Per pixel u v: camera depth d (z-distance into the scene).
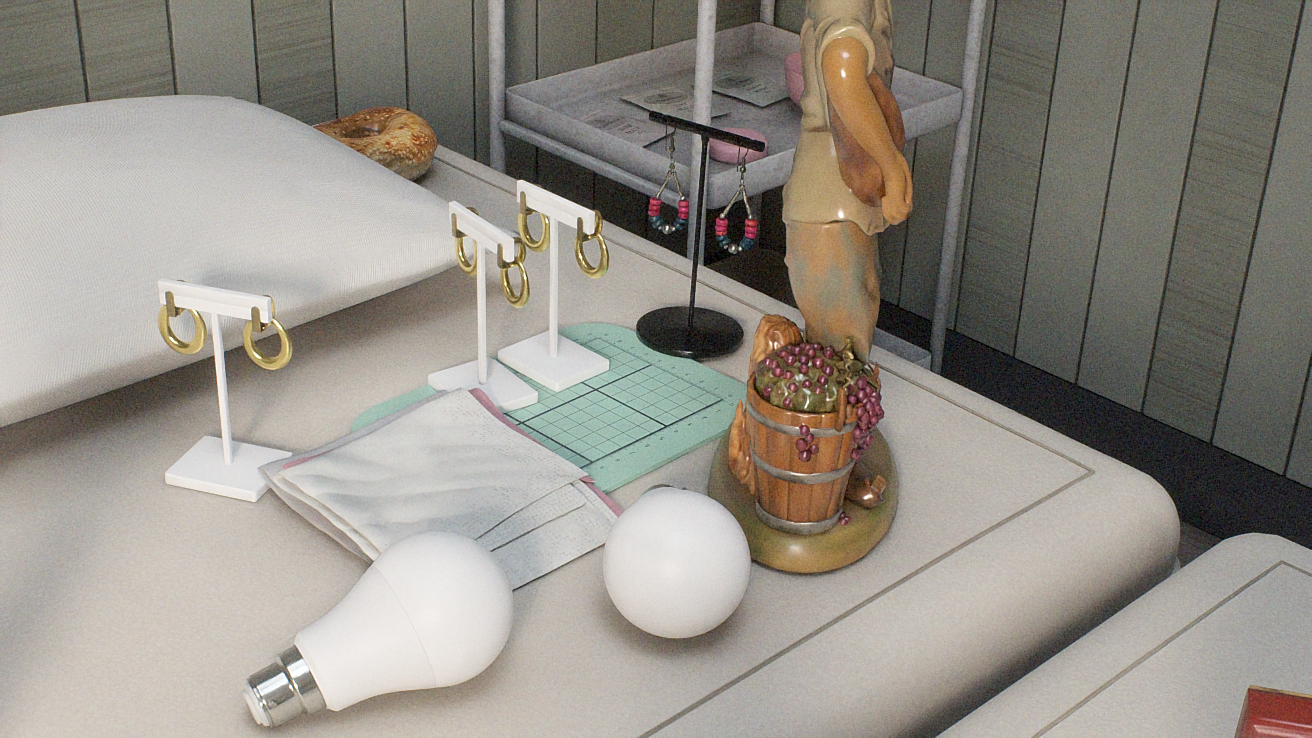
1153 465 2.166
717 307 1.005
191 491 0.815
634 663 0.719
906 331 2.394
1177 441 2.130
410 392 0.898
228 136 0.956
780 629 0.742
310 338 0.951
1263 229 1.956
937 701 0.750
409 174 1.126
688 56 2.217
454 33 2.045
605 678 0.710
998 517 0.825
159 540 0.779
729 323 0.972
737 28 2.261
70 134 0.933
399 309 0.985
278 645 0.718
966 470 0.858
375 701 0.690
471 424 0.842
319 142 1.000
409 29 1.999
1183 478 2.140
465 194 1.133
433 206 0.963
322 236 0.907
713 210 2.481
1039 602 0.794
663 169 1.866
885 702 0.728
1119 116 2.049
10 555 0.765
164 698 0.686
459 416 0.845
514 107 2.018
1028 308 2.228
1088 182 2.104
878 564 0.785
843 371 0.740
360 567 0.768
